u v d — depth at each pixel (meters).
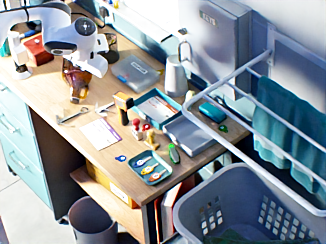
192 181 3.088
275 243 2.404
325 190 2.227
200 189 2.425
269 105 2.271
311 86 2.283
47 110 2.909
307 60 2.239
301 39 2.215
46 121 3.211
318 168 2.219
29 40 3.139
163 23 2.827
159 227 2.984
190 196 2.410
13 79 3.077
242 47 2.420
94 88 2.959
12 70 3.120
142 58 3.047
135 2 2.926
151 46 3.025
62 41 2.458
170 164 2.610
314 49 2.185
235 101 2.699
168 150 2.659
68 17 2.506
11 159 3.575
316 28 2.131
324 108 2.279
